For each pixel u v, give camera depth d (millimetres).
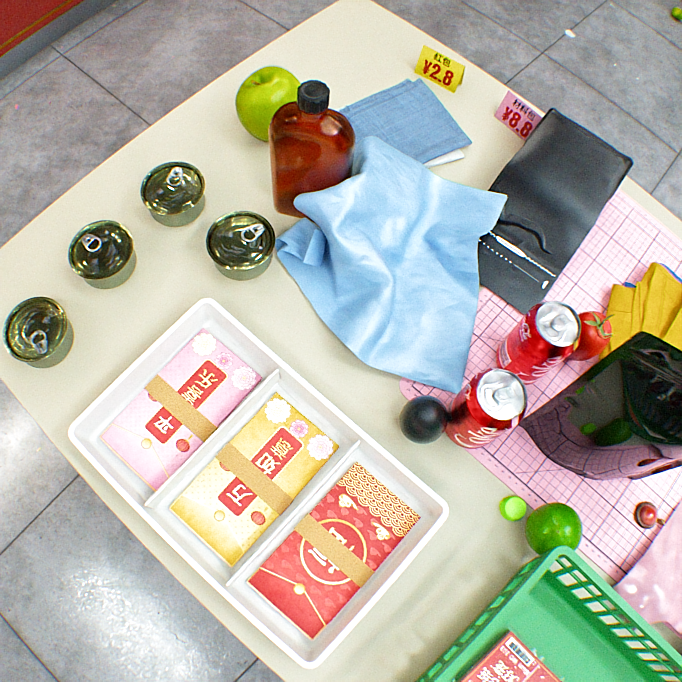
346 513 614
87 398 649
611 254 753
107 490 614
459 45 1915
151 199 704
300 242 714
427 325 685
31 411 639
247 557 598
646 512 622
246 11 1922
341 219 640
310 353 683
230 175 763
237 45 1856
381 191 666
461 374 676
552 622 587
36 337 633
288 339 687
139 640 1222
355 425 616
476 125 818
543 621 587
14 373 653
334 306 699
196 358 664
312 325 695
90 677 1180
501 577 605
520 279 719
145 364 637
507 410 547
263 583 583
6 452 1350
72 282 698
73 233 722
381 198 669
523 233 724
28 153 1665
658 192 1747
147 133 783
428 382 669
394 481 633
